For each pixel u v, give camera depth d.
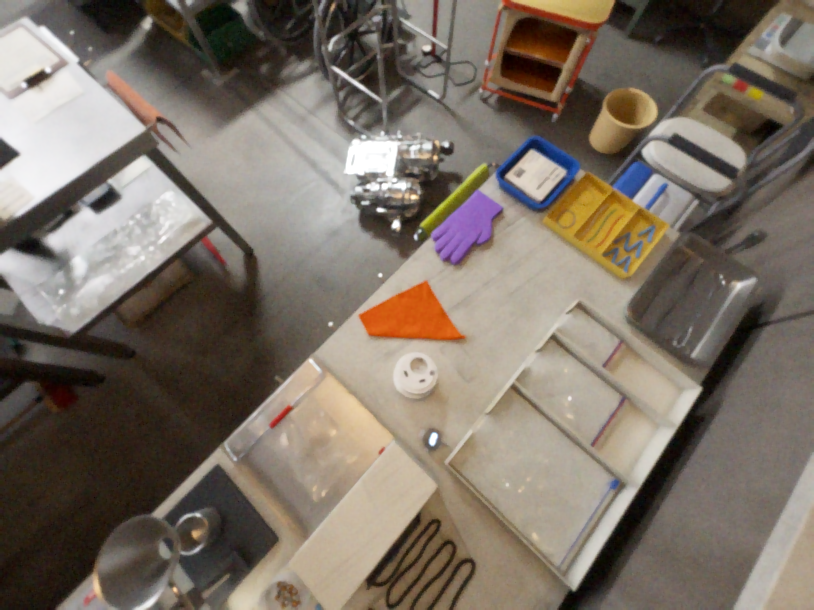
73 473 1.625
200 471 0.802
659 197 1.417
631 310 0.909
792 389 0.675
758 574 0.266
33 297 1.492
